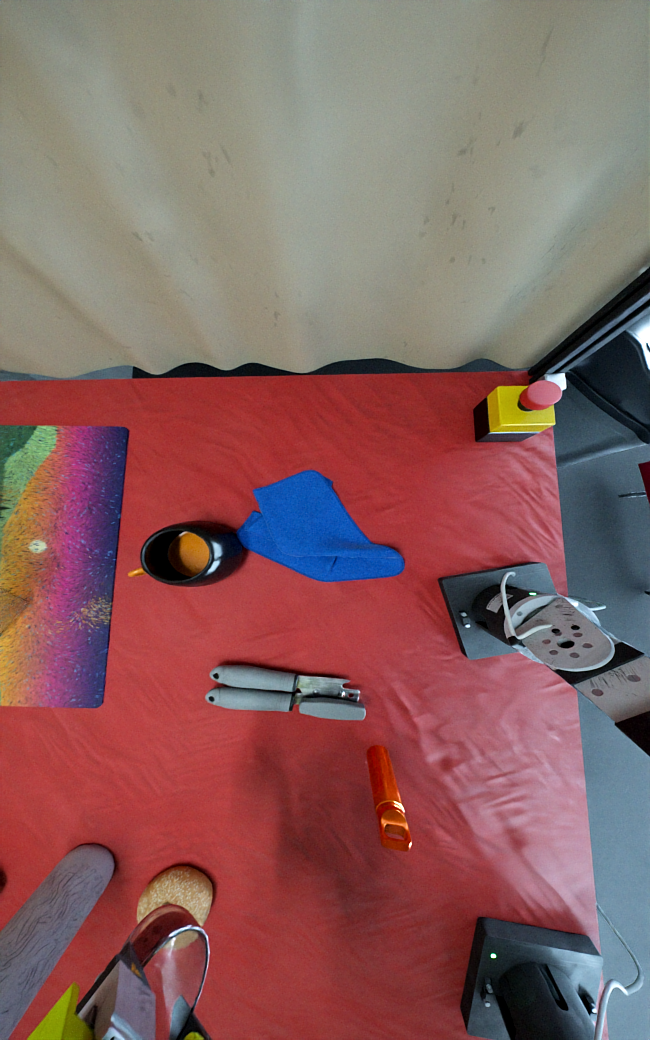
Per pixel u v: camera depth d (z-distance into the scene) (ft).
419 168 0.574
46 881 0.927
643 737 0.423
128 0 0.382
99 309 0.862
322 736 1.059
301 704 0.992
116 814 1.047
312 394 1.174
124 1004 0.448
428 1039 0.971
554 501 1.121
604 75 0.432
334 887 1.015
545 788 1.032
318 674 1.079
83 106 0.467
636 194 0.610
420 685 1.070
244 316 0.931
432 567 1.106
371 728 1.059
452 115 0.501
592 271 0.763
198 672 1.086
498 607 0.898
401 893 1.010
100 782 1.057
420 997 0.982
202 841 1.035
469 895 1.006
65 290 0.790
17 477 1.154
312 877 1.019
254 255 0.705
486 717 1.056
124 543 1.133
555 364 1.025
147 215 0.626
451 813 1.030
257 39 0.395
